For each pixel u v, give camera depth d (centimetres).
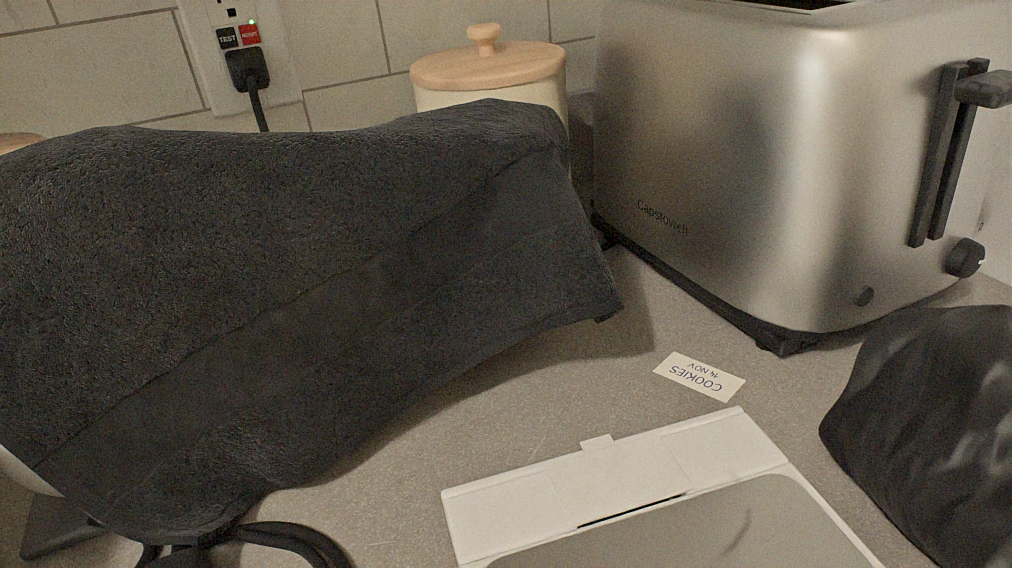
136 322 27.7
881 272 36.3
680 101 39.4
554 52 45.5
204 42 48.5
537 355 42.3
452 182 31.4
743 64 34.2
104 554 31.9
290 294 30.5
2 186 25.5
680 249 43.7
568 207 32.9
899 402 29.5
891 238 35.3
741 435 31.9
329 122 55.1
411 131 31.7
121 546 32.2
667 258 45.5
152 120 50.0
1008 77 30.2
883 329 31.6
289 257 29.8
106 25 46.2
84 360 27.6
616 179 48.8
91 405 28.4
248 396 30.8
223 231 28.3
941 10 31.5
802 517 27.4
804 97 32.0
